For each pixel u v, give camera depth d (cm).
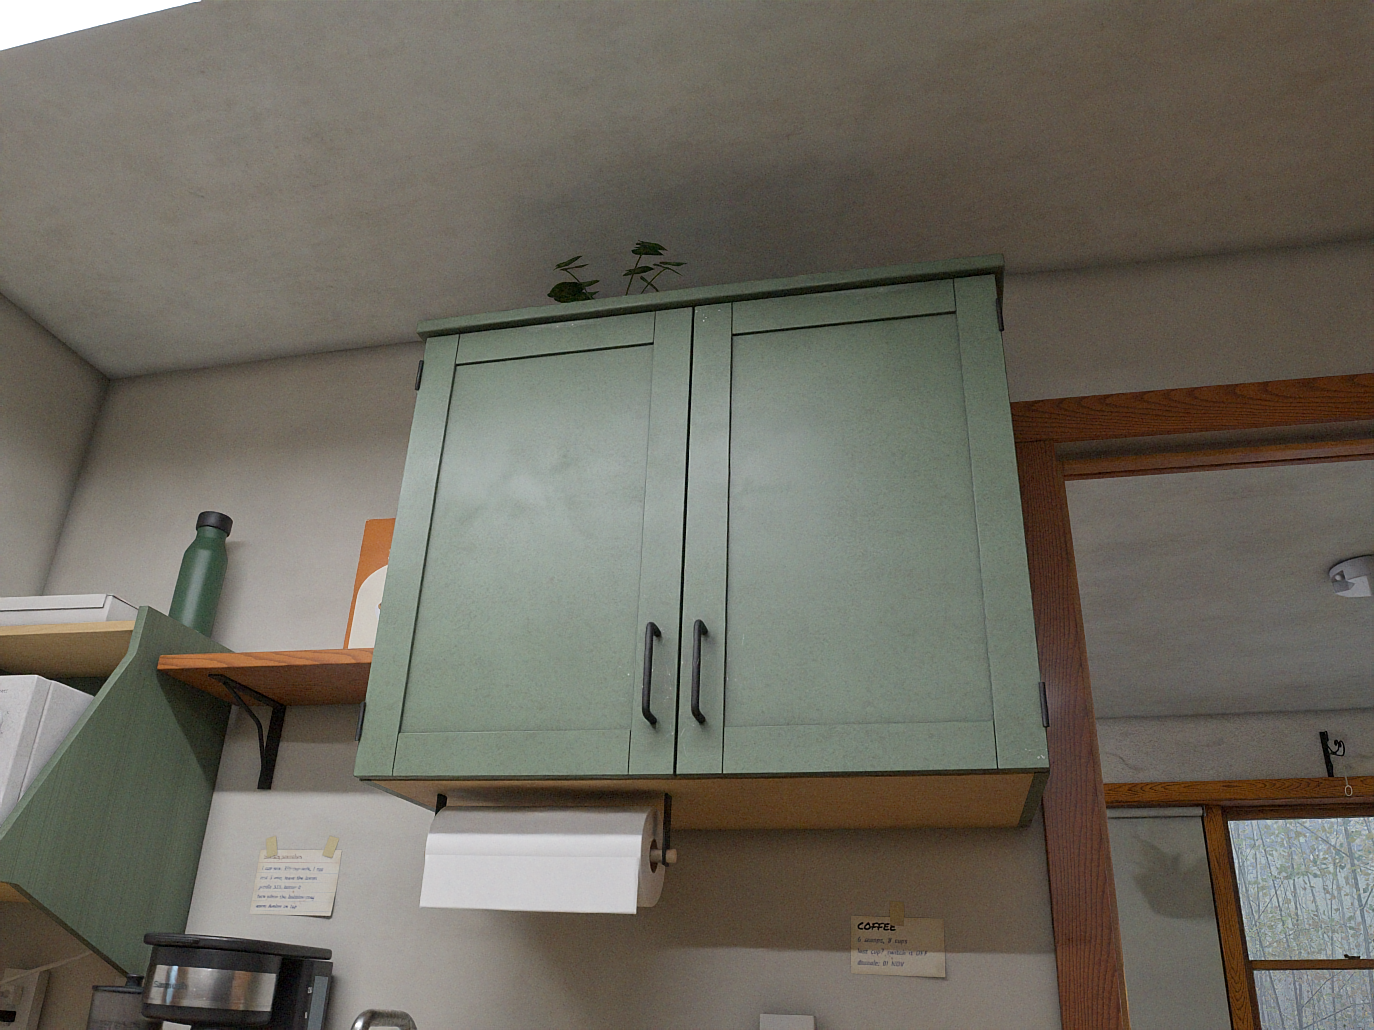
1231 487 253.4
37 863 140.2
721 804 136.7
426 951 157.4
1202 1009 397.3
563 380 150.8
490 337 156.8
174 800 167.8
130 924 156.0
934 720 118.0
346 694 172.7
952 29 139.3
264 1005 139.9
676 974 147.8
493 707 131.3
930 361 138.1
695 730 123.3
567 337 153.4
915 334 140.4
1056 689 151.0
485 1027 150.6
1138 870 424.3
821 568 129.1
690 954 148.6
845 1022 140.1
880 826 147.9
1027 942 139.1
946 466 131.1
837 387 139.7
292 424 209.3
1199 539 280.9
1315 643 352.6
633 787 128.6
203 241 184.8
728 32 141.5
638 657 129.0
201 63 148.6
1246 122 150.9
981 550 124.7
